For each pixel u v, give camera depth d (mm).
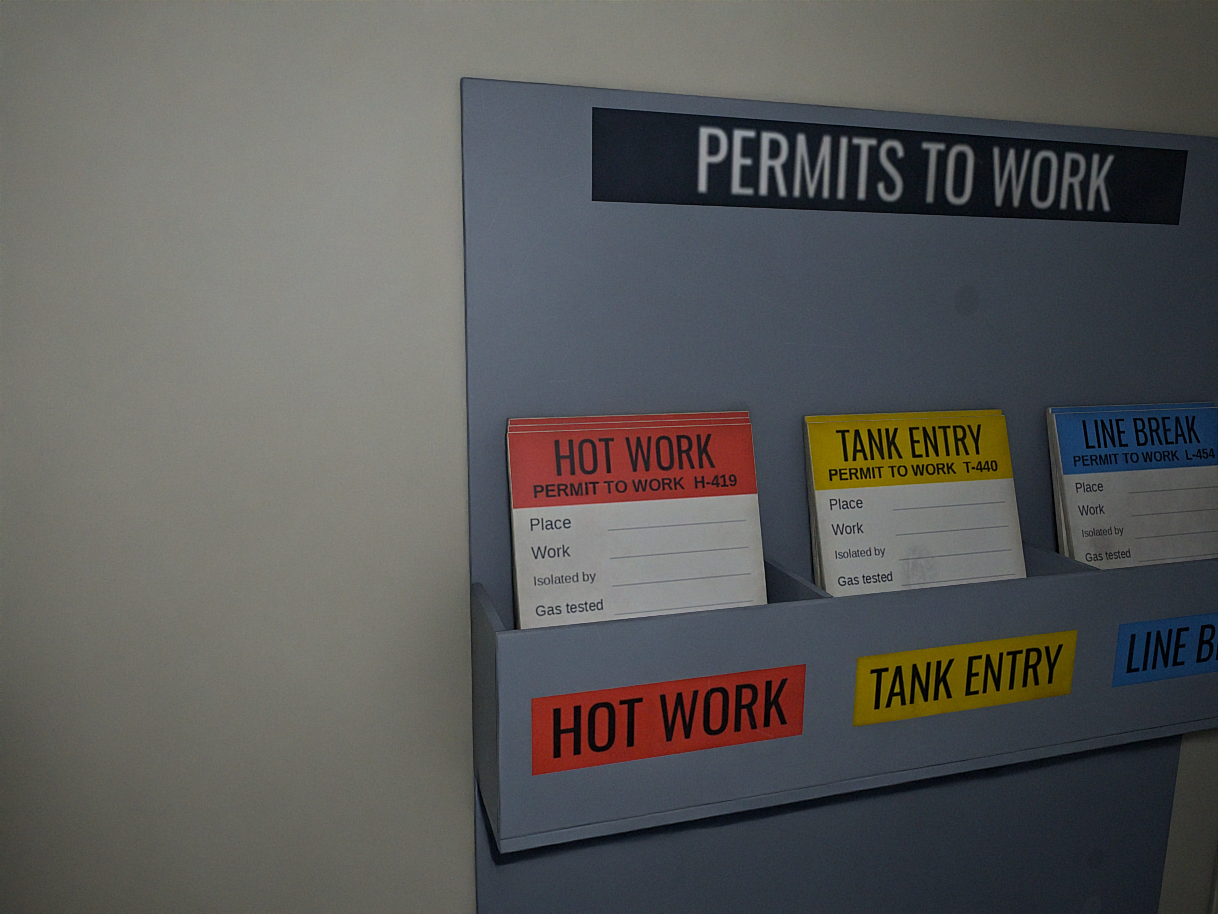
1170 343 457
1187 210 445
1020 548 418
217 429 334
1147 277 445
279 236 328
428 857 390
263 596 350
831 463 396
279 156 323
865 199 391
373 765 375
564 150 349
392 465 355
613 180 357
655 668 336
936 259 407
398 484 357
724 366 386
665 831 419
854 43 381
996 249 416
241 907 369
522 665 320
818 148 380
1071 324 436
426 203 341
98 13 300
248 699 355
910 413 414
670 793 348
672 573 366
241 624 349
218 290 325
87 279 312
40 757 336
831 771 369
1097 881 512
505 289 352
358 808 377
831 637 357
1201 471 456
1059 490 436
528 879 402
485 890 397
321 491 349
